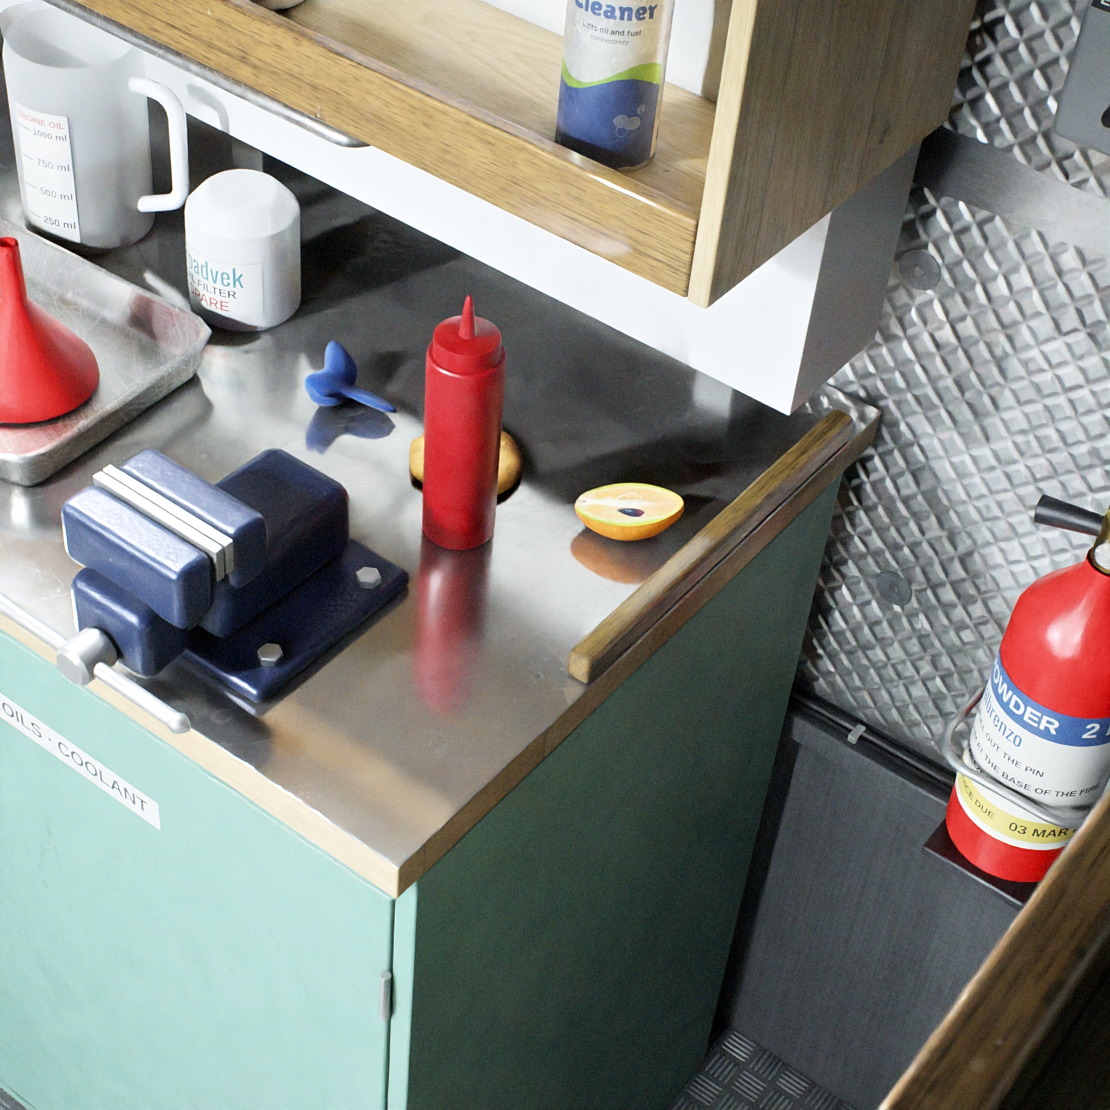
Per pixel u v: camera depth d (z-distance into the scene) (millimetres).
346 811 1226
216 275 1547
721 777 1686
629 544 1432
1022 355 1467
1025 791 1456
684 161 1234
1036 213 1400
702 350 1417
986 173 1407
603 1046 1778
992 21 1339
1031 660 1388
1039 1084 373
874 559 1676
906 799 1761
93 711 1389
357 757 1259
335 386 1499
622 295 1437
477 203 1481
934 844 1555
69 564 1370
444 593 1378
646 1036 1889
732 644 1538
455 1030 1423
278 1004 1455
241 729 1269
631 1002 1786
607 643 1319
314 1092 1498
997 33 1341
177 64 1501
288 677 1295
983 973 349
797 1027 2112
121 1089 1753
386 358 1575
